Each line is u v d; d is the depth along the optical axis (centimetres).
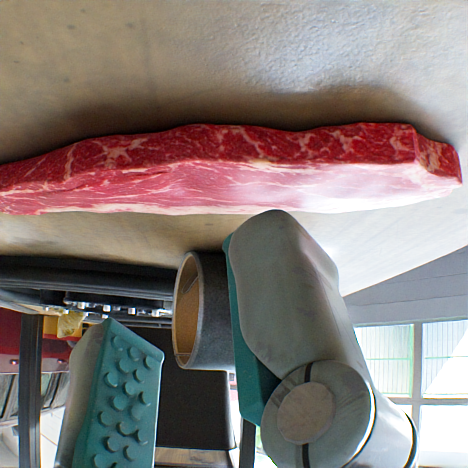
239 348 5.6
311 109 9.3
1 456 904.6
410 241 20.1
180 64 7.9
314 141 9.9
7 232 21.4
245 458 100.1
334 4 6.1
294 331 5.2
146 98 9.1
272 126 10.2
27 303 49.5
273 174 10.5
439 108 8.7
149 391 8.4
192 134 10.0
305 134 10.1
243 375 5.3
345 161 9.5
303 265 6.1
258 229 6.8
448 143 10.2
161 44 7.3
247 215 17.2
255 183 11.0
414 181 10.4
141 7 6.3
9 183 12.0
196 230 19.7
